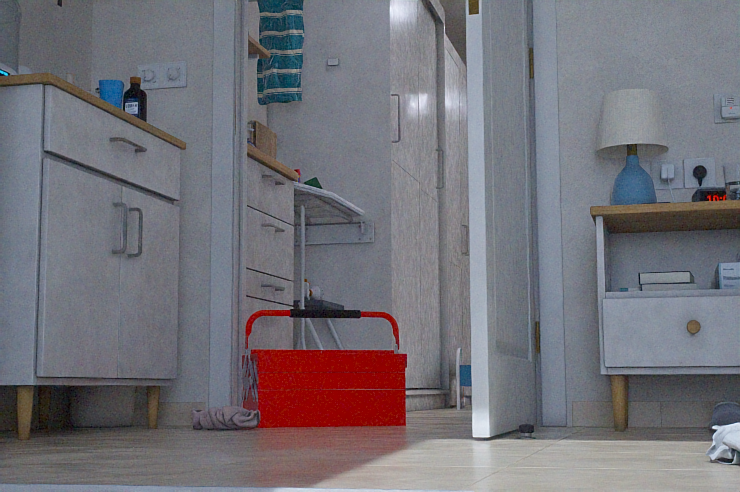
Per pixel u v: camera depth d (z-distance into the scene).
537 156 3.287
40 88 2.585
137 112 3.097
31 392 2.540
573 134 3.283
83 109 2.733
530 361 3.091
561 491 1.182
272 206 3.948
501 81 2.724
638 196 3.044
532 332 3.164
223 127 3.543
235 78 3.566
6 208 2.570
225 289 3.477
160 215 3.132
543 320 3.226
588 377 3.190
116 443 2.320
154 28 3.659
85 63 3.662
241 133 3.581
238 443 2.280
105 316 2.802
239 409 3.095
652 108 3.064
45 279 2.538
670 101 3.225
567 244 3.249
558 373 3.198
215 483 1.304
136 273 2.976
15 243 2.554
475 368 2.344
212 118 3.557
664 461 1.663
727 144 3.173
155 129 3.103
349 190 5.197
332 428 3.131
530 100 3.364
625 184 3.064
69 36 3.569
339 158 5.228
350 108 5.244
